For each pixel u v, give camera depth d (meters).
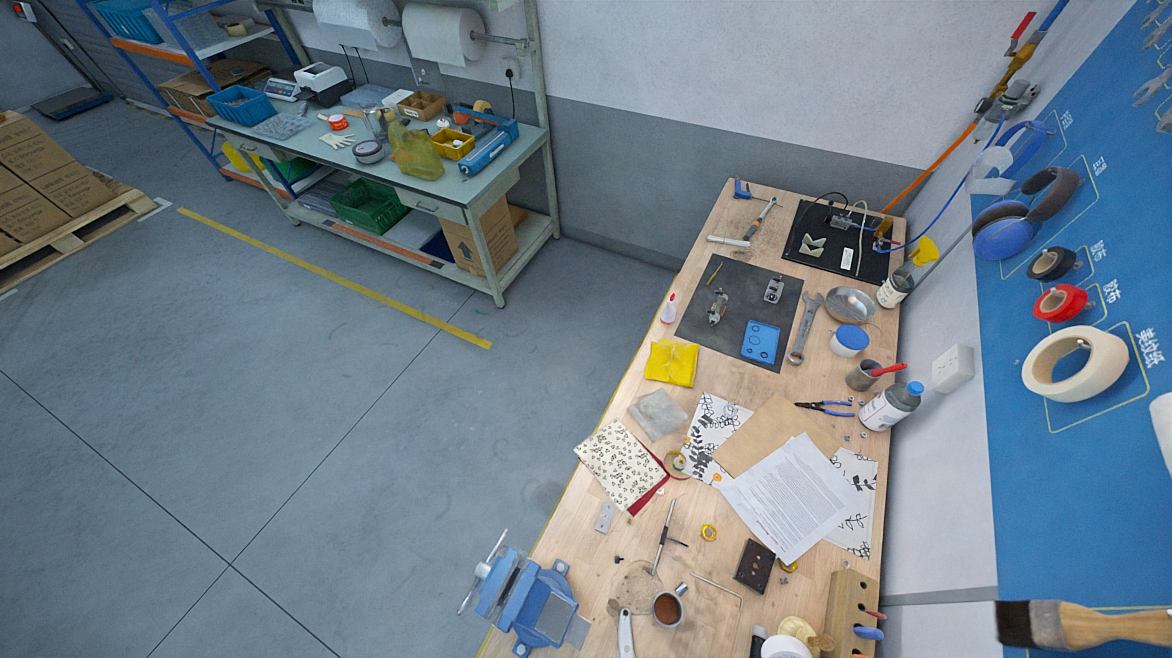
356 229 2.747
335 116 2.279
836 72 1.488
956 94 1.382
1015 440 0.664
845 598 0.807
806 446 1.066
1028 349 0.713
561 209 2.683
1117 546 0.467
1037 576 0.543
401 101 2.318
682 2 1.548
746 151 1.848
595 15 1.722
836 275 1.439
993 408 0.740
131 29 2.480
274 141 2.218
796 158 1.770
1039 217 0.766
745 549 0.910
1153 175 0.607
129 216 3.169
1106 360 0.525
